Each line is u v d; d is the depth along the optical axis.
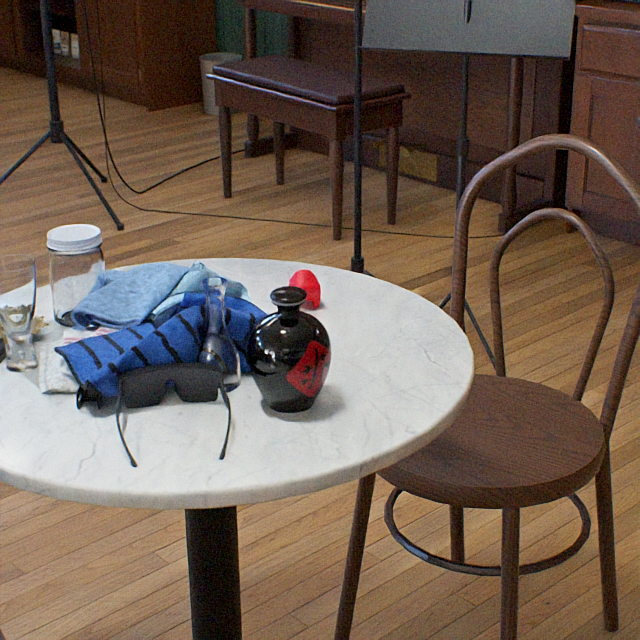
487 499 1.845
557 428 2.017
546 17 2.713
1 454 1.359
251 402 1.469
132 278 1.664
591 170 4.121
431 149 4.848
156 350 1.444
